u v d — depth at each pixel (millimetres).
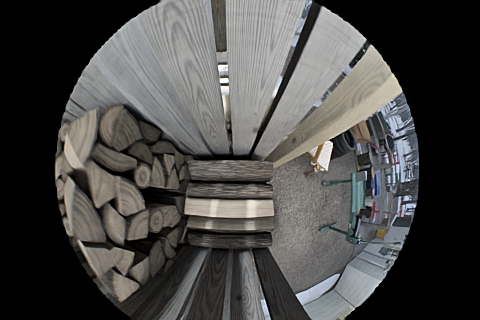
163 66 104
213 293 199
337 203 1402
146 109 203
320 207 1395
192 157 610
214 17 164
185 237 466
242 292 212
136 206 192
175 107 226
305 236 1322
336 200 1411
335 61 68
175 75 133
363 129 1206
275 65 123
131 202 176
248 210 469
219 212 464
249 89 188
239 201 491
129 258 113
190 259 384
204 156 711
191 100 212
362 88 80
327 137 304
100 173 97
